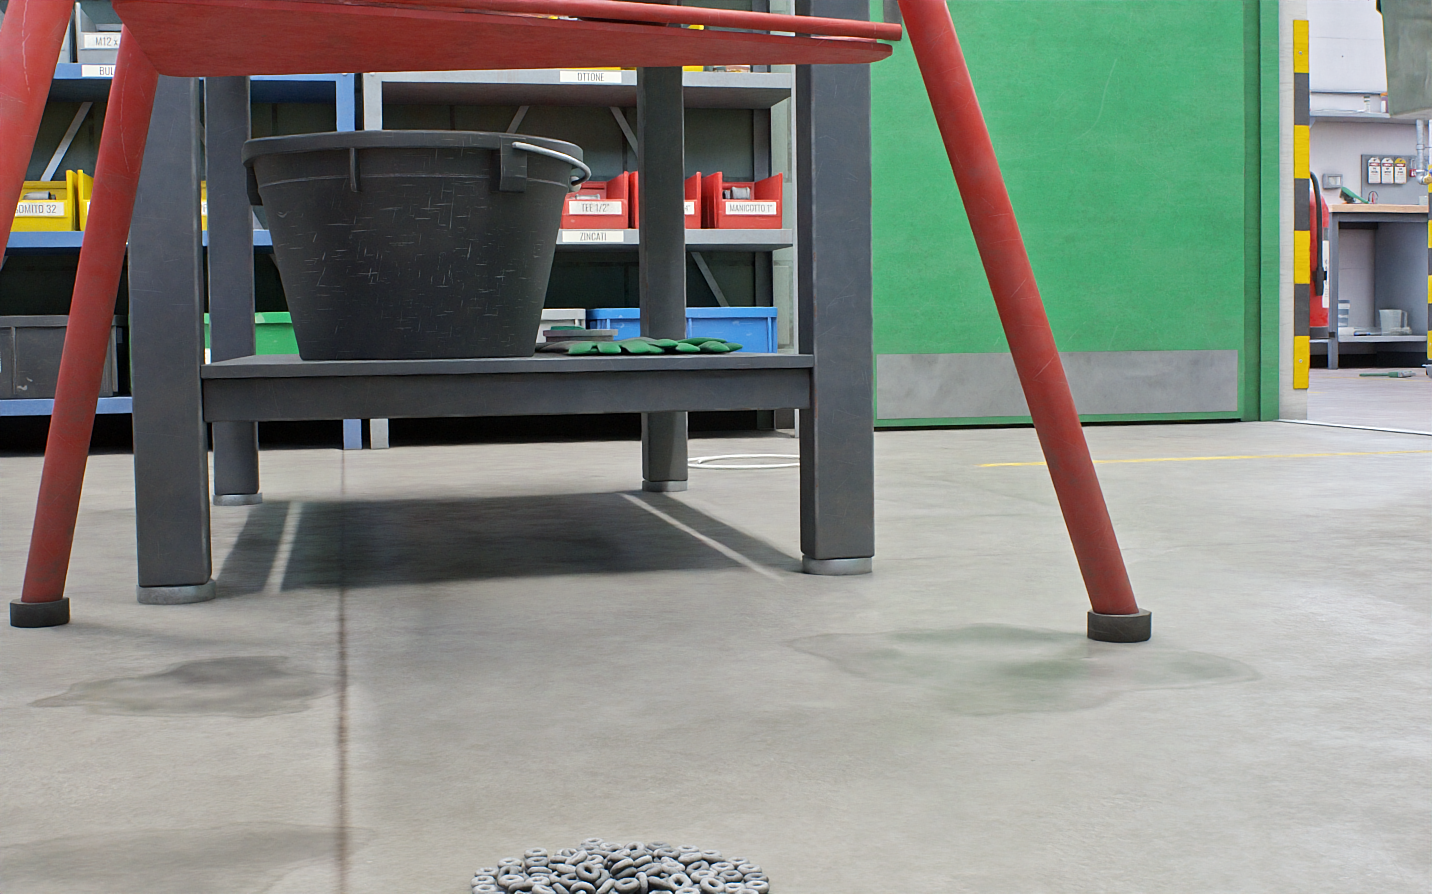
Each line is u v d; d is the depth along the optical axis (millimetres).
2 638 1315
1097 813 807
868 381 1613
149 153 1460
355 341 1621
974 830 783
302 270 1631
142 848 766
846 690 1095
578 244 3604
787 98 4037
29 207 3365
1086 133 3978
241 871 732
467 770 903
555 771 900
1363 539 1828
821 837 776
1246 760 900
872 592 1507
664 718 1022
